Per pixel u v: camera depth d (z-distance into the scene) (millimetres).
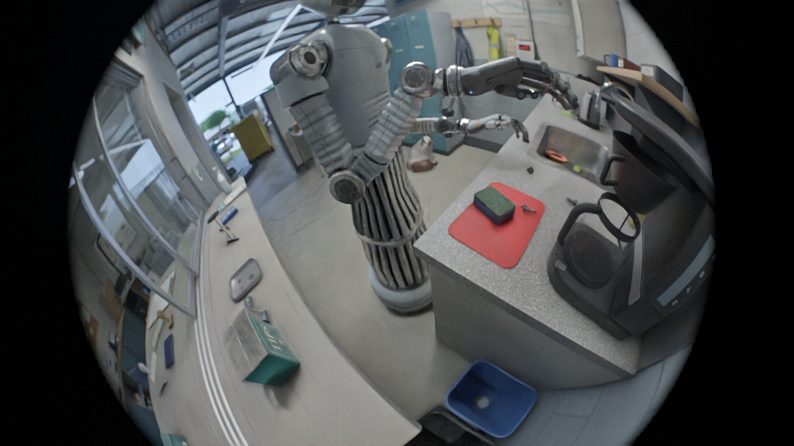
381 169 429
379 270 955
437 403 776
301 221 2130
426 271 1041
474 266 370
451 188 1955
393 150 416
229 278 430
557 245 301
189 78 3071
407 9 1496
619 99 84
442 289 484
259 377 190
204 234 658
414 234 845
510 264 347
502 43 1232
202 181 905
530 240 372
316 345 281
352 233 1817
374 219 746
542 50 995
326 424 183
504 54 1316
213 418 150
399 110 348
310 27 5392
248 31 2962
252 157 4468
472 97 1972
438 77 284
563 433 146
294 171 3213
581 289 229
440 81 286
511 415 427
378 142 397
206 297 395
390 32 1555
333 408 202
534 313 271
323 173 2828
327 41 307
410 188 798
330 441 161
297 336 296
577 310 239
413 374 928
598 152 600
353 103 437
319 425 181
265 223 2303
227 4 626
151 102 324
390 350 1058
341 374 242
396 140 392
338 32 309
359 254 1631
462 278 371
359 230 827
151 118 365
